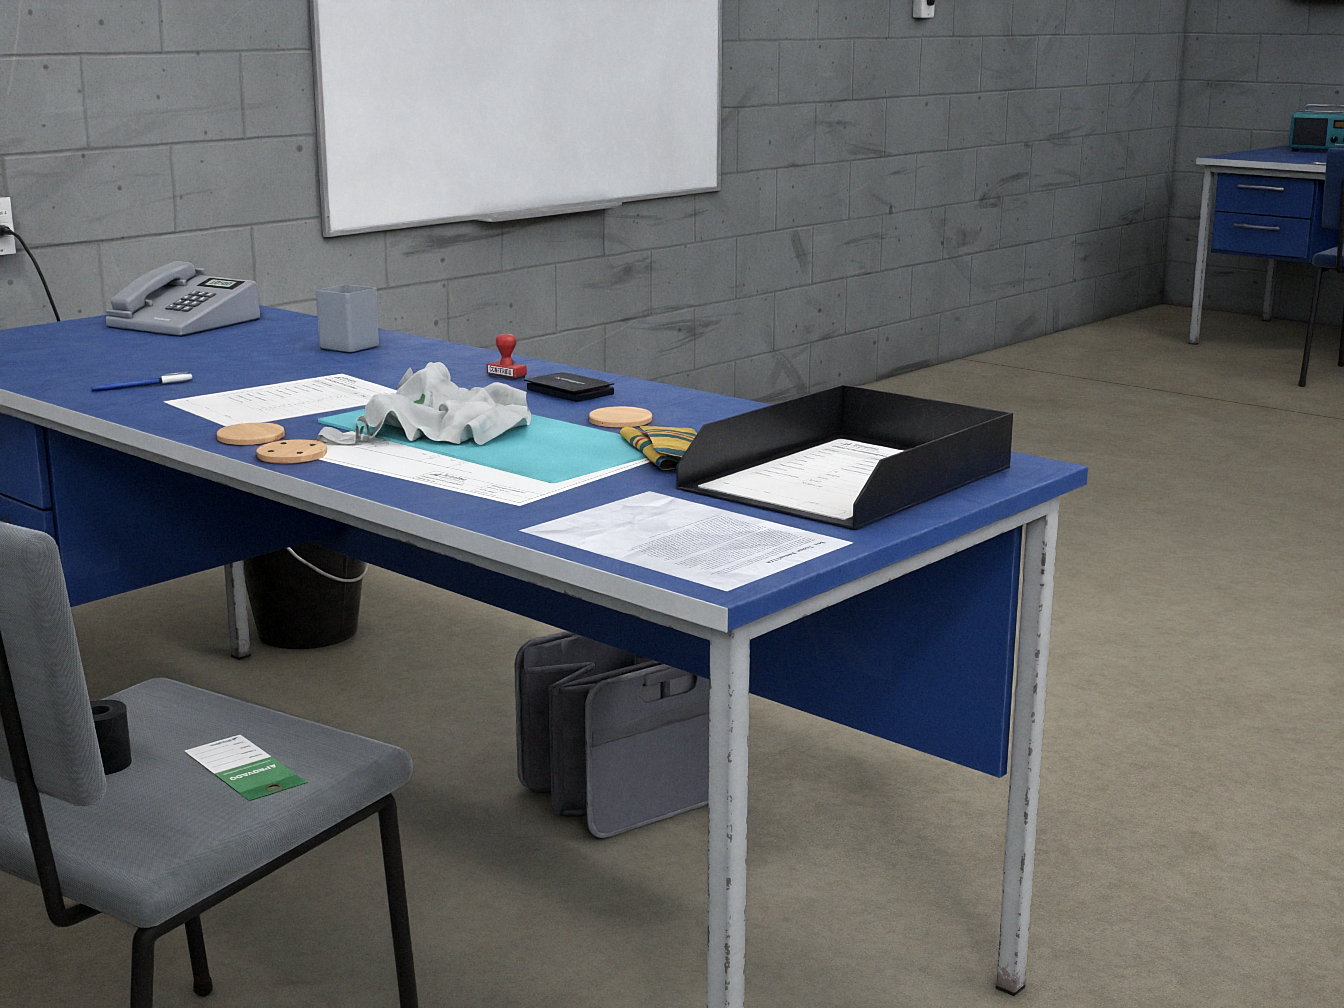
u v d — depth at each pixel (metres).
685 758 2.766
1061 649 3.507
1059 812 2.793
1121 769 2.952
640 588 1.666
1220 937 2.415
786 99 5.363
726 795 1.691
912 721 2.270
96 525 2.687
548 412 2.367
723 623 1.599
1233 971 2.329
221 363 2.696
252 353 2.775
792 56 5.344
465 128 4.385
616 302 4.956
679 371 5.227
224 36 3.820
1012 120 6.395
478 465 2.091
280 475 2.055
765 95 5.282
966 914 2.478
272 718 2.010
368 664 3.426
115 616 3.696
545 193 4.642
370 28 4.101
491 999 2.264
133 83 3.676
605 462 2.089
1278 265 7.243
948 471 1.965
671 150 4.989
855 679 2.323
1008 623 2.132
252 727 1.985
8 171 3.503
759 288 5.444
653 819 2.755
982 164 6.297
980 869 2.608
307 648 3.508
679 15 4.904
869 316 5.936
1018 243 6.600
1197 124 7.355
